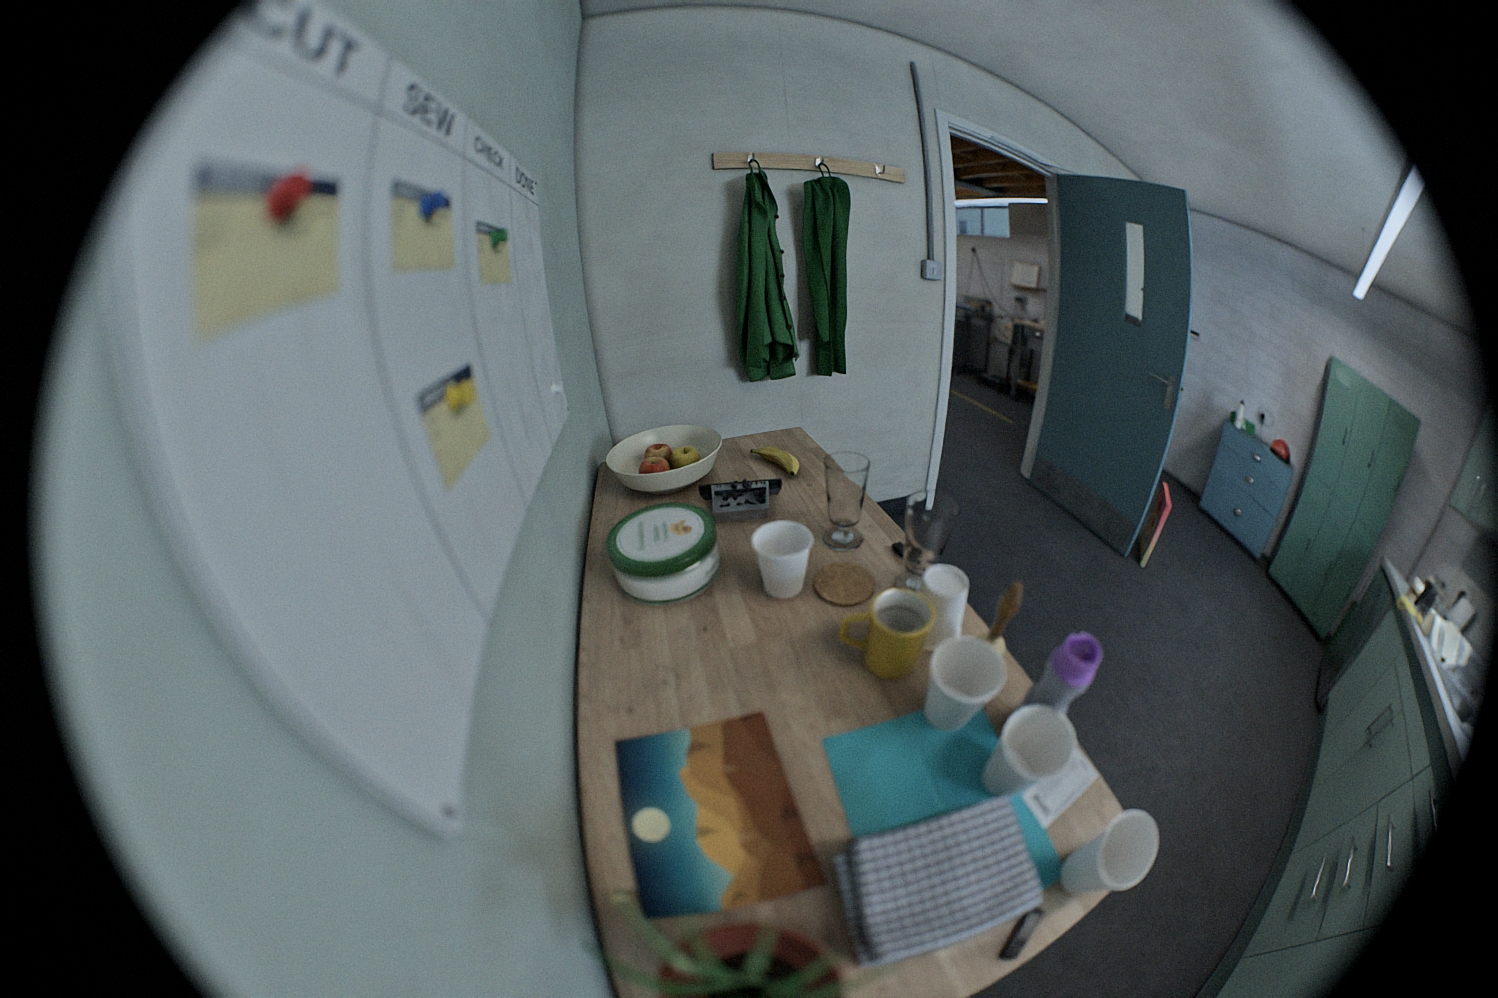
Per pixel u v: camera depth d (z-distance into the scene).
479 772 0.218
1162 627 1.227
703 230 1.198
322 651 0.096
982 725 0.421
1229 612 1.119
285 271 0.050
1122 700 1.019
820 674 0.519
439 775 0.156
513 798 0.248
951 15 0.433
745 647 0.565
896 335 1.614
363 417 0.154
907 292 1.514
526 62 0.258
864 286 1.461
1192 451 2.110
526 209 0.463
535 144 0.472
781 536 0.660
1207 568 1.437
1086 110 0.750
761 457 1.064
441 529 0.249
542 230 0.625
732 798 0.378
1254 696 0.658
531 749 0.323
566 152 0.764
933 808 0.345
